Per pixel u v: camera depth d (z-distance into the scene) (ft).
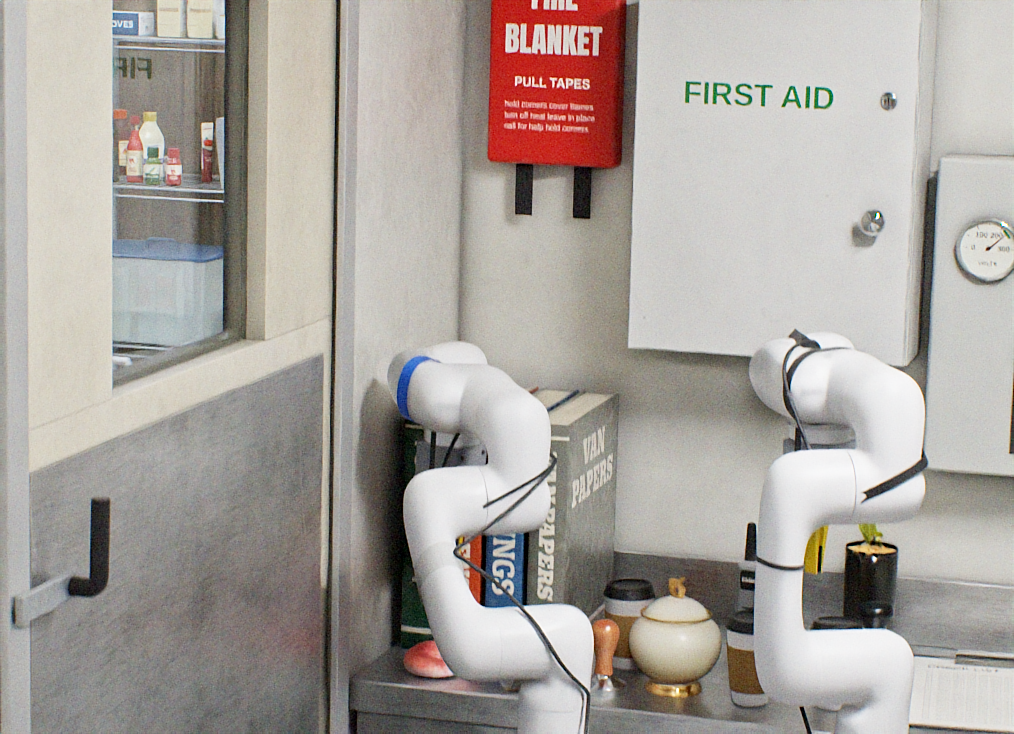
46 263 7.852
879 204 10.730
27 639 7.793
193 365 9.037
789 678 9.222
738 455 11.574
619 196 11.548
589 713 10.413
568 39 11.366
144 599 8.704
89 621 8.303
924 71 10.745
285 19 9.575
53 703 8.094
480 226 11.752
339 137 10.136
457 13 11.499
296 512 10.025
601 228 11.594
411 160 11.037
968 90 11.047
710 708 10.414
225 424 9.274
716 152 10.890
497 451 9.891
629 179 11.524
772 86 10.780
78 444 8.155
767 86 10.785
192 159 26.099
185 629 9.059
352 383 10.407
